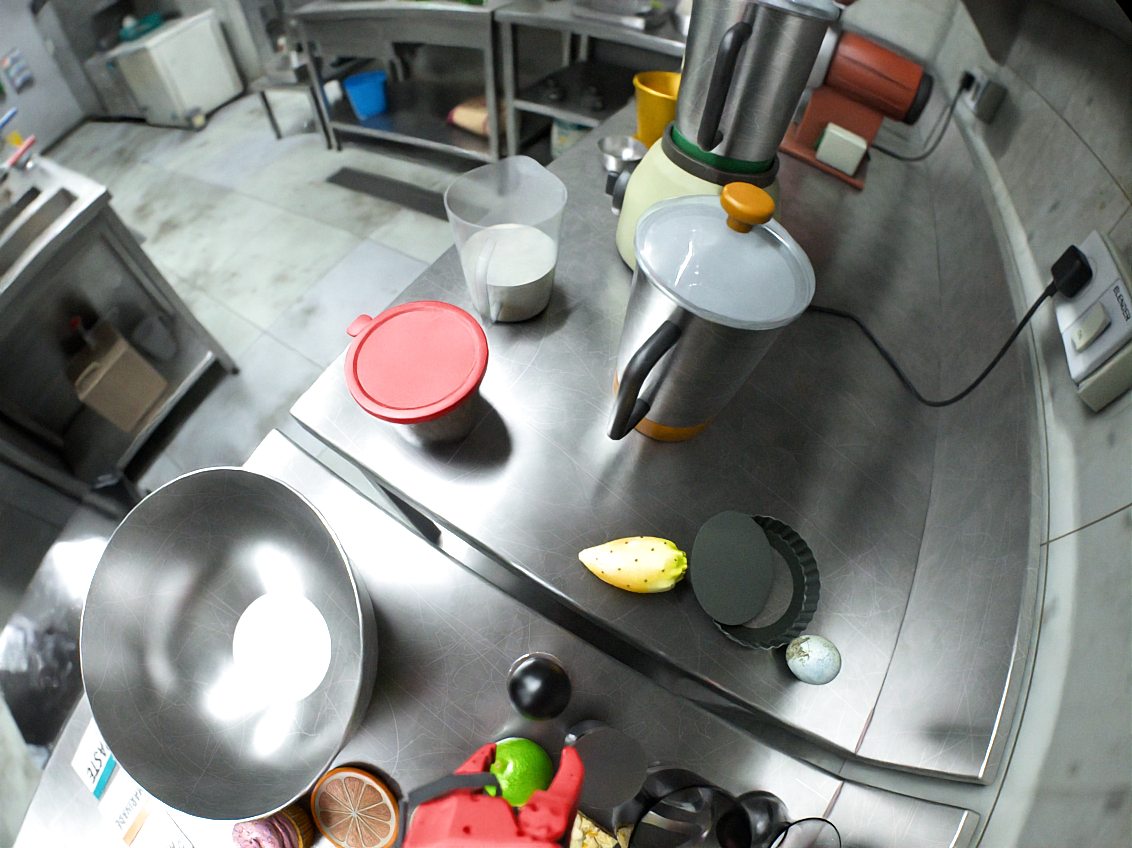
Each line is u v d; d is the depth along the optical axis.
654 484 0.417
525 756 0.276
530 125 1.888
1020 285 0.358
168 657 0.312
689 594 0.371
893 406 0.451
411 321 0.394
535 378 0.468
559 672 0.267
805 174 0.665
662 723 0.325
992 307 0.381
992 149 0.469
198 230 1.964
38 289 0.739
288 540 0.370
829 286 0.534
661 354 0.288
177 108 2.435
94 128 3.319
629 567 0.342
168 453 1.386
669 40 0.993
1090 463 0.199
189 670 0.319
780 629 0.353
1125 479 0.155
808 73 0.282
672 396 0.360
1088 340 0.191
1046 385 0.280
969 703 0.210
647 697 0.335
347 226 1.870
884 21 0.891
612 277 0.531
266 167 2.197
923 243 0.598
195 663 0.326
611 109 1.411
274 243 1.851
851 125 0.599
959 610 0.274
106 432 1.249
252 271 1.773
